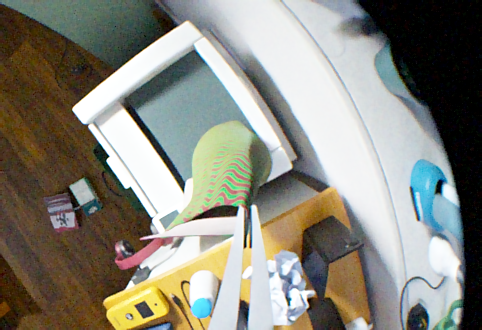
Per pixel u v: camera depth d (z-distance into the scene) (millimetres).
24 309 1990
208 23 521
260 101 542
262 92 561
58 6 566
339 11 118
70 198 1432
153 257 898
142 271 763
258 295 108
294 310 450
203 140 387
